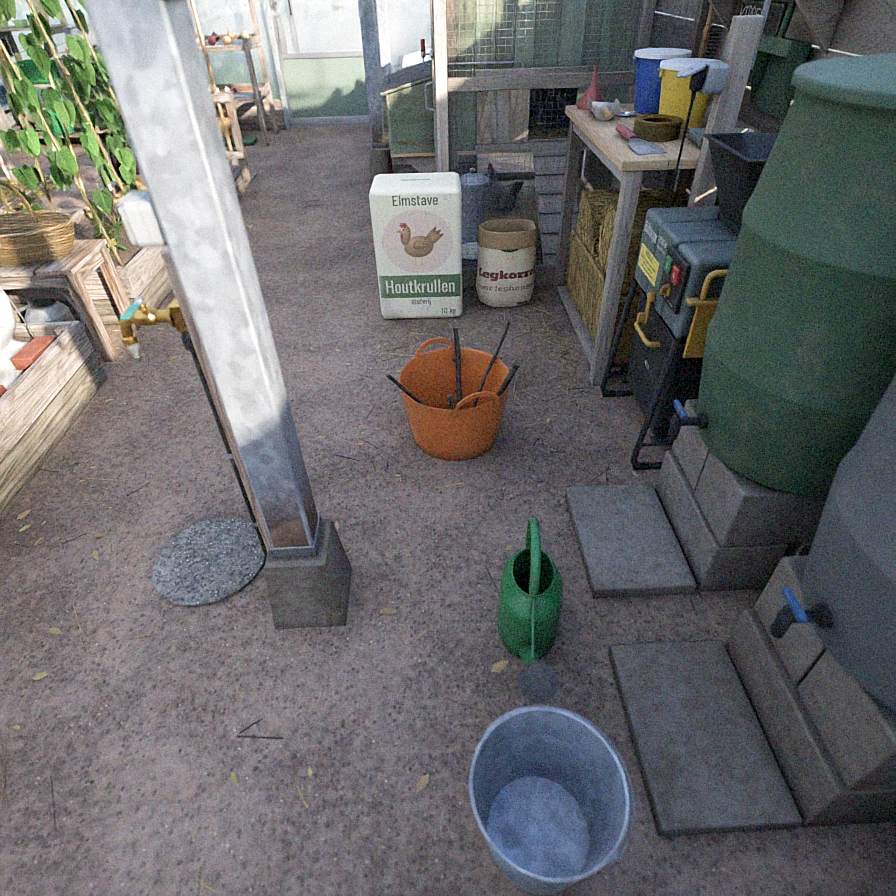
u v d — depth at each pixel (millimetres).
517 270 2760
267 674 1431
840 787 1040
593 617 1532
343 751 1287
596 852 1057
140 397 2370
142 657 1476
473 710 1350
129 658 1475
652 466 1956
